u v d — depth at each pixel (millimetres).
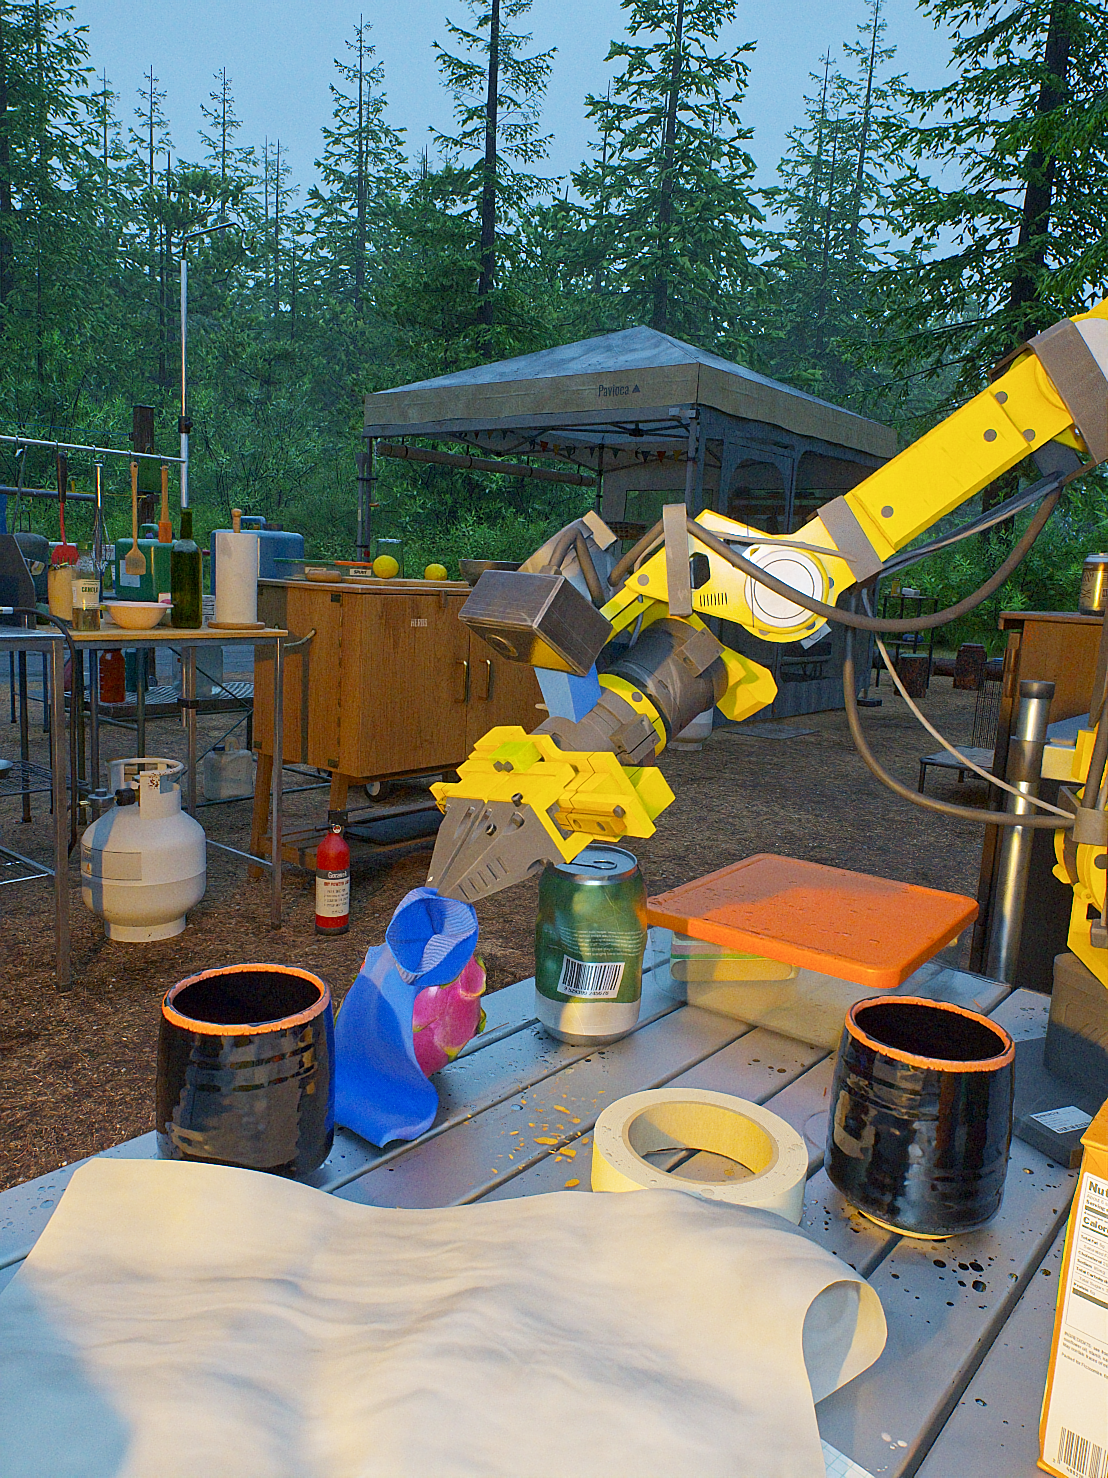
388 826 3470
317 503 21633
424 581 3184
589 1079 599
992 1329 419
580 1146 529
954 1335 409
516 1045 637
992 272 14290
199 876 2776
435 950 502
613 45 30201
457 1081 589
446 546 21138
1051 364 520
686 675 594
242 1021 514
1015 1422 368
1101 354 518
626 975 637
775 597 561
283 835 3329
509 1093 581
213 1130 445
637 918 630
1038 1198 504
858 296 34338
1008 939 816
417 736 3123
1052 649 2018
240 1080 444
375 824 3487
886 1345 402
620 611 591
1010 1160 537
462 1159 512
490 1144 526
